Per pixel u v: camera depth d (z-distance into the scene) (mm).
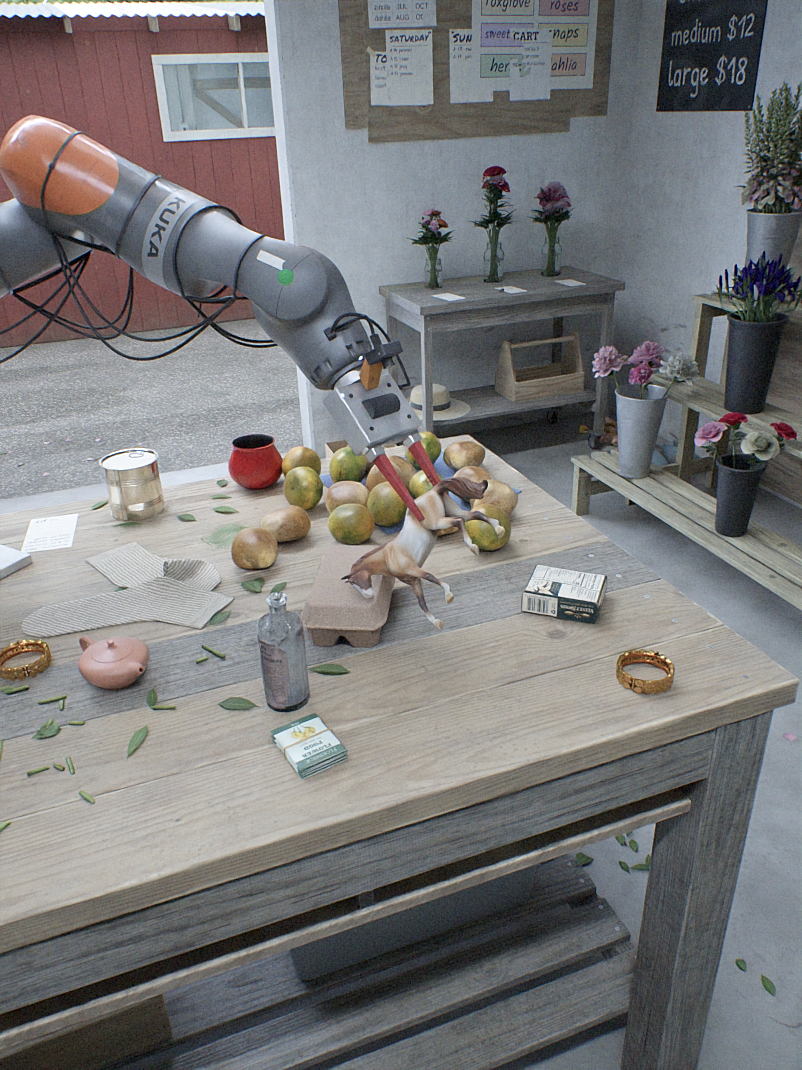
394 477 1105
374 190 3786
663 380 3382
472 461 1685
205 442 4504
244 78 8416
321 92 3541
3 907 817
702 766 1098
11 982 842
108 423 4834
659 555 3233
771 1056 1549
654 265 4128
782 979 1682
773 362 2909
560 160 4035
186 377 5609
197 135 6339
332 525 1431
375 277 3955
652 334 4245
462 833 987
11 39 5715
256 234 1098
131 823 908
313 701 1082
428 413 3754
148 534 1525
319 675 1131
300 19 3401
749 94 3373
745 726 1092
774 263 2754
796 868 1919
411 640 1200
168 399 5196
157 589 1331
